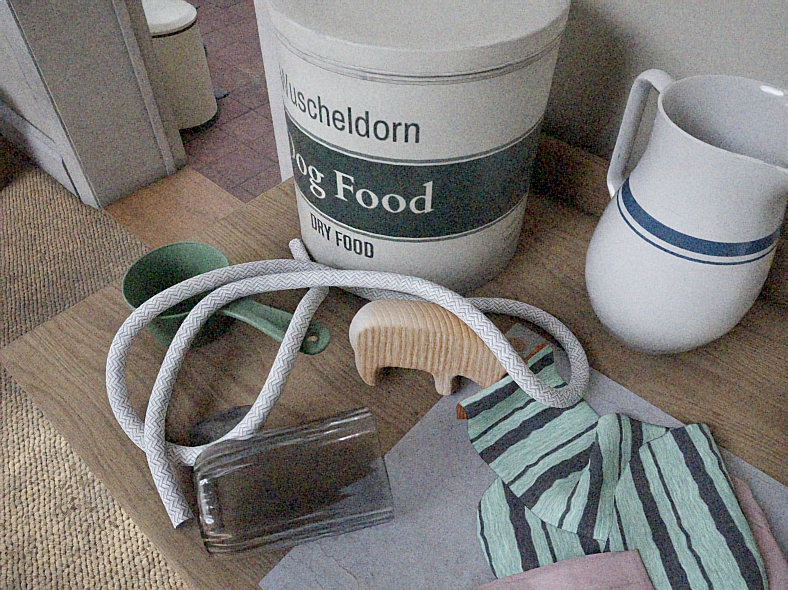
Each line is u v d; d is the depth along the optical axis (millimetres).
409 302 395
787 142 368
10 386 1376
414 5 368
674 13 449
